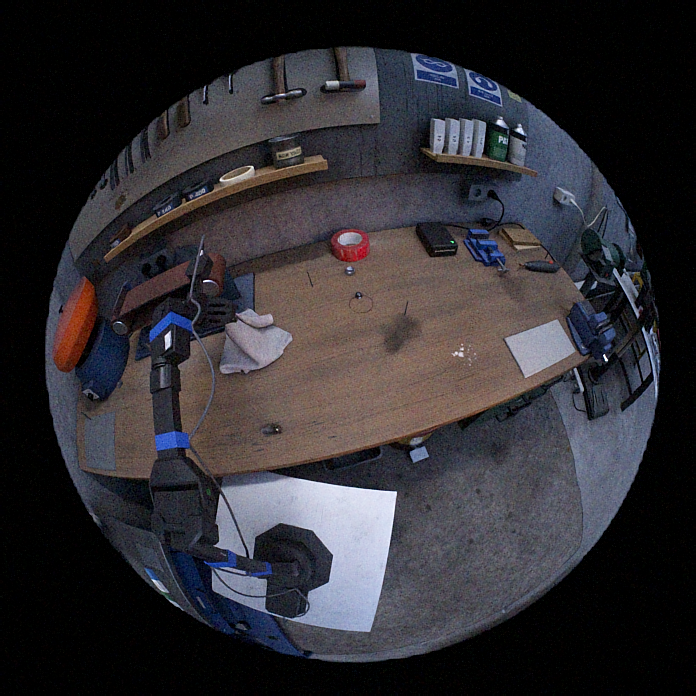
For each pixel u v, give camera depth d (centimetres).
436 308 70.9
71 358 40.0
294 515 57.3
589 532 78.7
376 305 72.3
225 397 61.1
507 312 69.2
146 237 59.4
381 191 77.0
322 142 54.9
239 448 54.6
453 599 85.6
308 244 89.5
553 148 54.0
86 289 44.6
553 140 48.8
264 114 41.2
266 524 55.9
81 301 41.6
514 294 72.7
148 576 30.4
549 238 108.0
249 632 58.2
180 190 52.4
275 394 60.9
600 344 52.0
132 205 46.7
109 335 60.8
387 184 74.9
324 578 47.4
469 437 135.7
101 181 23.8
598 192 63.5
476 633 53.4
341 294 75.1
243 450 54.3
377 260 81.7
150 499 97.3
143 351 68.7
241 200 63.9
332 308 72.7
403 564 103.2
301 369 63.9
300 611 41.1
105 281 65.3
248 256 86.2
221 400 60.7
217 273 56.5
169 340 31.0
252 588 45.0
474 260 80.7
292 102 40.1
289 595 41.2
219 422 57.8
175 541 20.2
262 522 56.2
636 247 111.8
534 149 58.8
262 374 63.8
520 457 125.6
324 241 88.5
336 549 52.4
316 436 55.6
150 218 53.2
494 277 76.5
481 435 135.5
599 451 113.9
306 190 70.9
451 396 58.2
